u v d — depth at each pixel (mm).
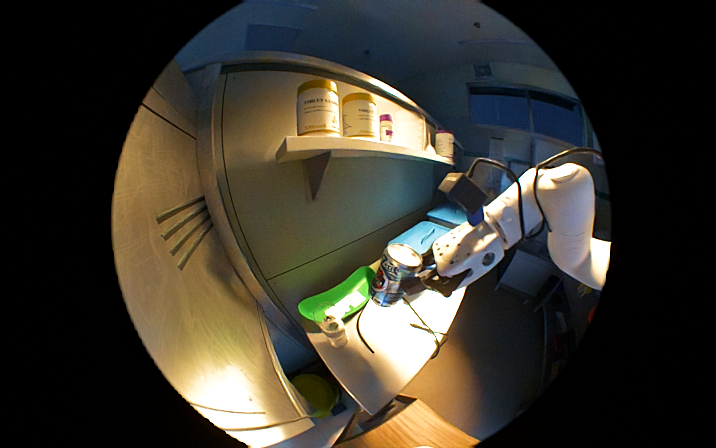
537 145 493
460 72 825
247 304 211
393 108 424
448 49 553
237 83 113
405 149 307
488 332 643
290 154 174
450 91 1105
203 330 51
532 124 495
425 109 1523
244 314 171
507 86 488
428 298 393
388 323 329
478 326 744
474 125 1111
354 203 445
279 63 143
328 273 456
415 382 481
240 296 197
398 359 224
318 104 168
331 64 209
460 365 493
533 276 611
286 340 394
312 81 146
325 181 353
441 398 303
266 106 185
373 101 232
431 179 822
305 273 390
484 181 1301
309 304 366
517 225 102
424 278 180
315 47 697
